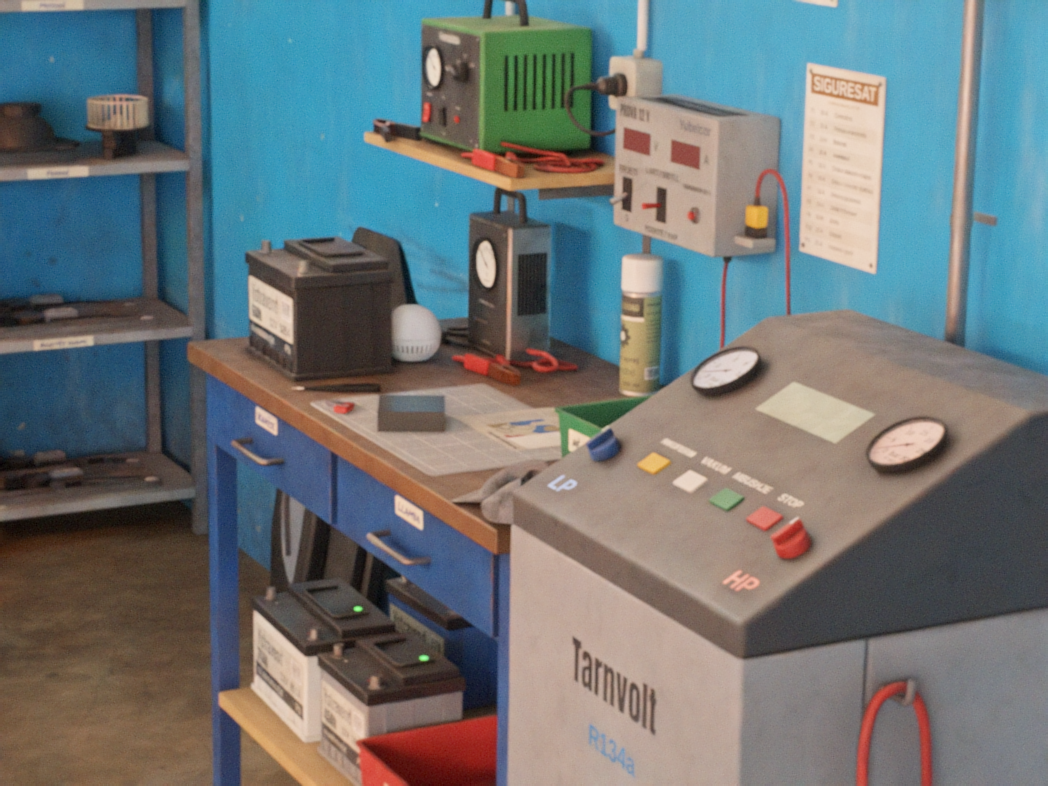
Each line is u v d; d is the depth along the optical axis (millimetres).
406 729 3870
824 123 3441
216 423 4148
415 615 4284
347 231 5058
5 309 5863
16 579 5593
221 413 4120
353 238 4986
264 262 3986
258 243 5536
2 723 4739
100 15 5960
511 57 3887
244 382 3938
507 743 3241
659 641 2693
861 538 2578
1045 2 2992
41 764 4545
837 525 2615
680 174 3602
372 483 3553
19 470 5982
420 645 3994
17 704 4838
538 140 3942
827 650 2588
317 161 5169
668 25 3808
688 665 2640
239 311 5693
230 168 5654
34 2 5477
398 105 4764
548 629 2939
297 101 5239
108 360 6165
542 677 2966
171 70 5963
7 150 5577
